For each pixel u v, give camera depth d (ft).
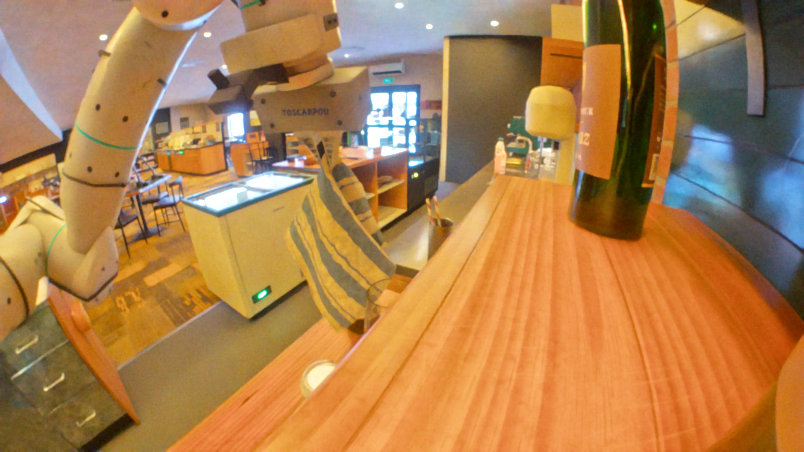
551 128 2.292
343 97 0.847
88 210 0.594
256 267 5.534
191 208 5.088
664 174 1.174
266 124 0.986
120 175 0.695
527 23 10.921
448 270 0.469
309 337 1.701
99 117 0.508
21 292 0.269
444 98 16.532
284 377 1.368
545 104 2.240
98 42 5.075
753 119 0.372
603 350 0.274
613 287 0.397
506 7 9.404
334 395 0.239
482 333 0.326
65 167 0.488
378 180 10.614
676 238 0.578
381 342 0.313
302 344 1.635
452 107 16.530
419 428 0.208
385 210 11.432
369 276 1.243
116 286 5.909
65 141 16.921
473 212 0.743
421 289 0.417
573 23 2.608
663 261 0.464
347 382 0.256
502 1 8.835
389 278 1.296
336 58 21.238
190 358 4.308
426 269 0.472
